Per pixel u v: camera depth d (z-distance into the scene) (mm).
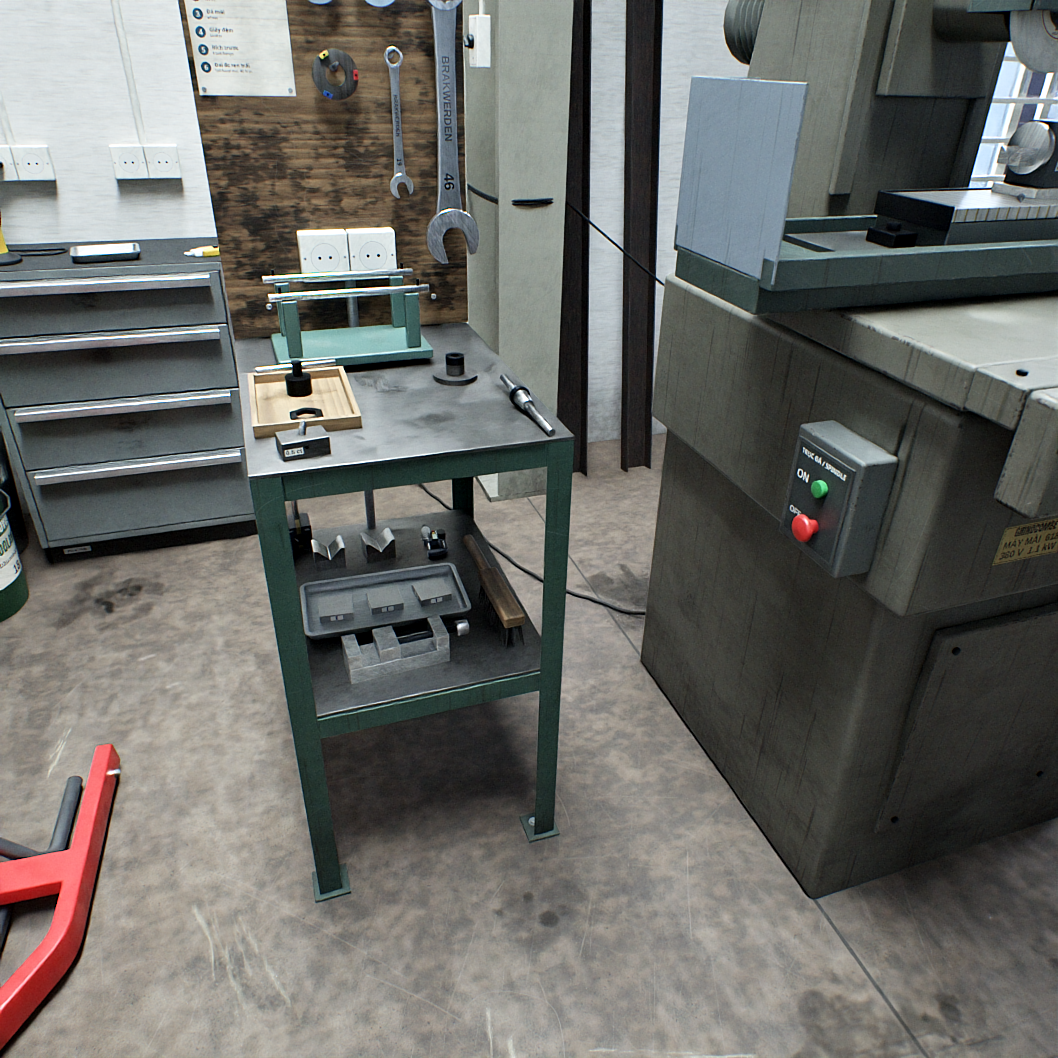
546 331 2530
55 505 2268
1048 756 1519
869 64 1292
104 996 1303
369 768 1730
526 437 1163
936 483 1015
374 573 1586
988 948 1412
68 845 1546
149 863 1516
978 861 1566
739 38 1674
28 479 2220
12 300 1995
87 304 2053
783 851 1539
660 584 1875
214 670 1988
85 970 1339
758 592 1488
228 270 1445
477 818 1624
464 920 1433
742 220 1046
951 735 1365
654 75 2556
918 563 1071
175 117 2241
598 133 2643
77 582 2297
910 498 1058
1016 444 873
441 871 1517
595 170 2699
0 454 2282
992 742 1423
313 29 1314
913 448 1040
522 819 1617
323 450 1092
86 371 2128
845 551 1113
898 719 1321
